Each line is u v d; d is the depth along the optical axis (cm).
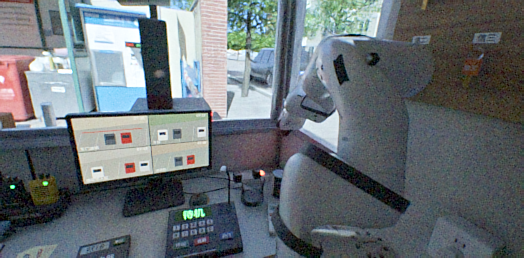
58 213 73.9
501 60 36.0
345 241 29.4
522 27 33.4
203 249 63.2
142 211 78.2
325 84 33.3
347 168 26.5
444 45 43.3
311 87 52.6
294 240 26.1
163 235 70.1
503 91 36.0
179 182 95.8
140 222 74.8
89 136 71.4
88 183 75.3
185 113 81.5
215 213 73.5
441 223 42.7
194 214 72.1
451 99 42.7
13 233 67.1
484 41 37.8
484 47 37.9
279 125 89.0
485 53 37.8
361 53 28.5
